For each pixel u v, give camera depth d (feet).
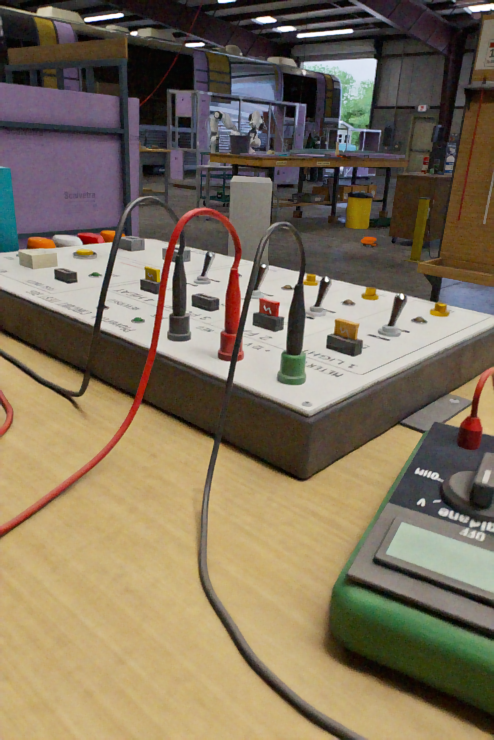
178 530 0.987
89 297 1.779
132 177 11.429
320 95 69.731
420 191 22.087
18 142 9.622
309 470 1.144
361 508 1.073
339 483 1.149
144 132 53.228
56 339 1.666
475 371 1.698
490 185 9.529
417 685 0.729
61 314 1.626
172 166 43.013
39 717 0.666
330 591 0.871
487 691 0.666
